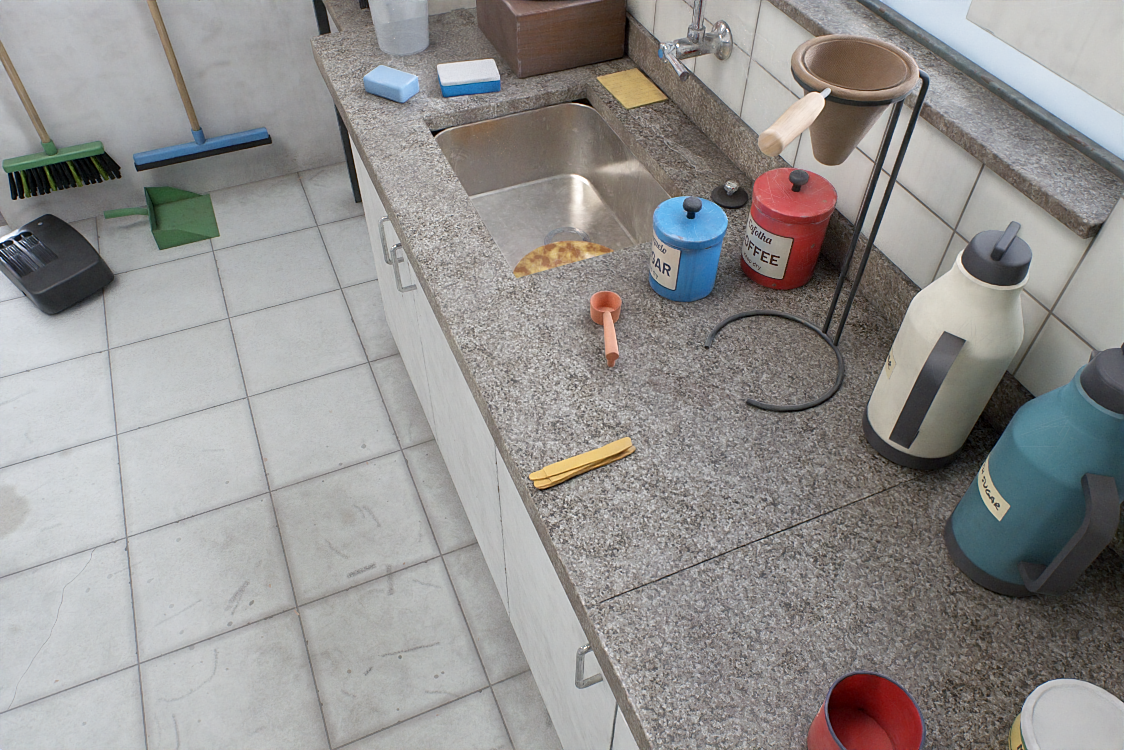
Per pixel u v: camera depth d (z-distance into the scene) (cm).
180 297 245.3
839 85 76.3
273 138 276.2
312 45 165.7
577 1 150.9
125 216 270.7
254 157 278.1
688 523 92.1
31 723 163.9
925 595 86.5
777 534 91.3
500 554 154.0
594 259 121.8
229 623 177.9
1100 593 86.8
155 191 270.7
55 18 228.3
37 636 175.8
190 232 259.4
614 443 98.3
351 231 266.2
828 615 85.0
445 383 156.0
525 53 152.7
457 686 169.2
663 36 149.7
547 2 150.6
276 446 209.2
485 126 152.8
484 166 157.9
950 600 86.2
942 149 97.5
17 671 170.8
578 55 157.3
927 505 93.9
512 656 173.4
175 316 240.0
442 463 206.0
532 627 143.9
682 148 141.0
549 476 94.9
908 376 89.4
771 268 115.2
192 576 185.2
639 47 156.7
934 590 86.9
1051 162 88.1
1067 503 74.6
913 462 96.0
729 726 77.6
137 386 222.2
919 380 83.0
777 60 121.3
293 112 272.8
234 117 266.3
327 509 197.0
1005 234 78.9
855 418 102.2
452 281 118.4
